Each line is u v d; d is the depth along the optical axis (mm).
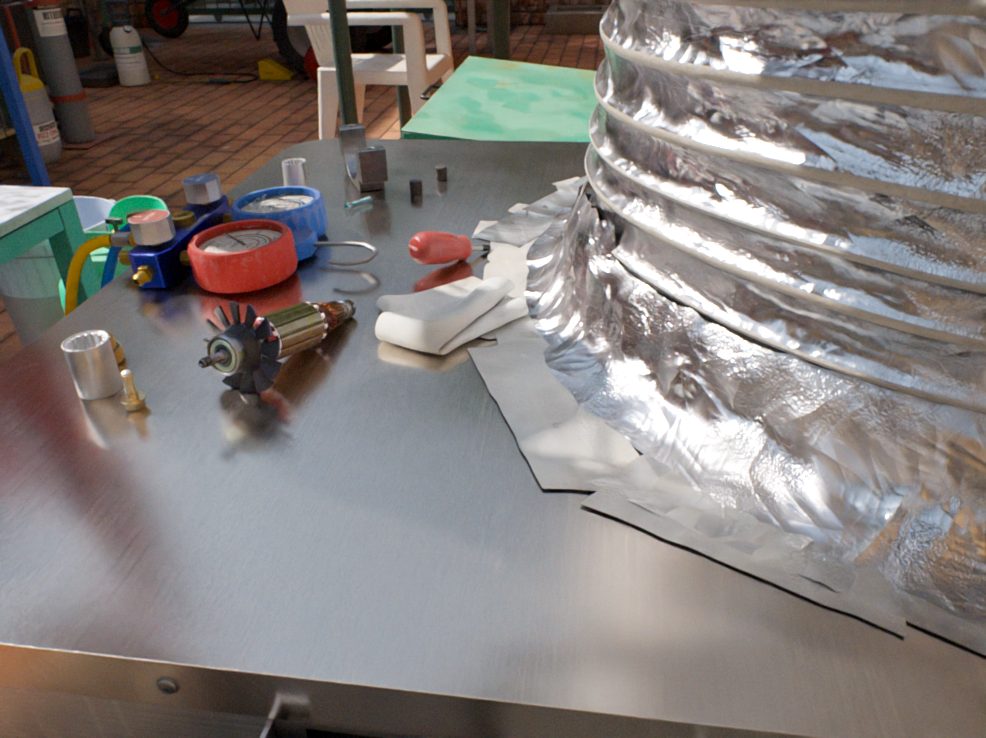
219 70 5352
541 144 1155
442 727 377
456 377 604
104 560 445
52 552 451
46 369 630
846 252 424
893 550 426
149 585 427
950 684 362
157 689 396
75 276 845
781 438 478
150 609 413
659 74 511
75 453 532
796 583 414
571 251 681
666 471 497
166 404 581
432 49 5860
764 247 470
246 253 716
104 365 582
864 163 405
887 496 442
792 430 473
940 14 357
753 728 345
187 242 779
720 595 411
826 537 440
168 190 3141
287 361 631
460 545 448
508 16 2933
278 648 389
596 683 367
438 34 3236
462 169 1061
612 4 601
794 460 473
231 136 3835
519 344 642
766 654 378
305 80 4987
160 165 3441
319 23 2818
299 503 483
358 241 847
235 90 4771
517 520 464
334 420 558
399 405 572
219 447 534
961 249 393
